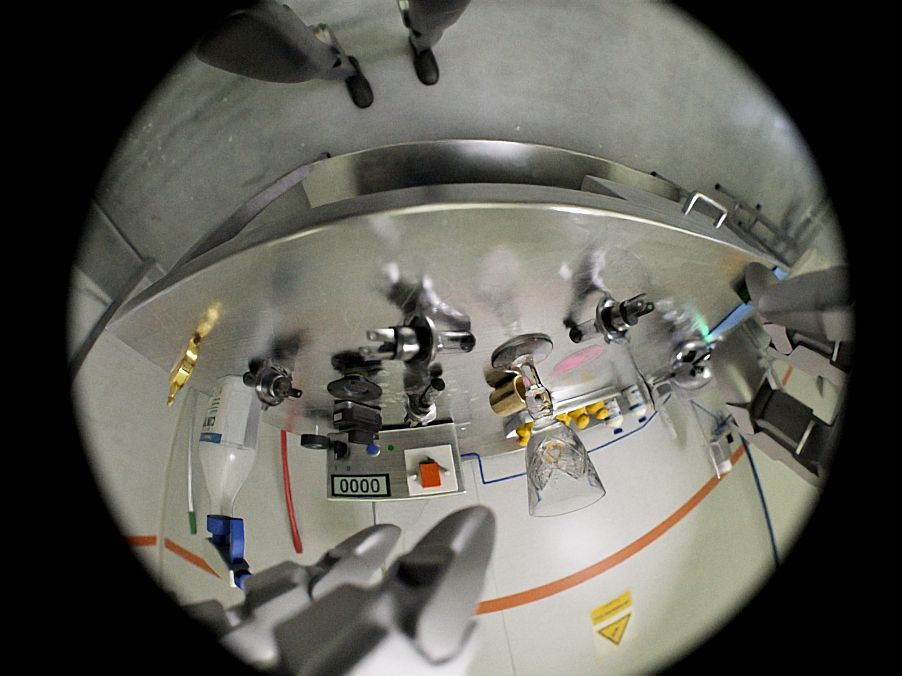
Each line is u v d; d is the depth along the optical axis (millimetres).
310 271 103
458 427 483
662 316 227
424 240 105
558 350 240
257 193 278
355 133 536
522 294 152
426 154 513
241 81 214
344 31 223
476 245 113
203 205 480
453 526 52
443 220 98
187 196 406
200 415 665
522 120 581
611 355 299
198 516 368
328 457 354
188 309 89
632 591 318
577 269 138
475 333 182
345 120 486
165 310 79
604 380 426
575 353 257
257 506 495
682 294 191
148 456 336
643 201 174
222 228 204
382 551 64
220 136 322
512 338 199
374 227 93
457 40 318
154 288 73
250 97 276
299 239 87
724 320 333
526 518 566
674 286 174
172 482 402
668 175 724
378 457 365
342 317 139
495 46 339
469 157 539
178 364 90
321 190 521
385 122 531
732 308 289
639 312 138
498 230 107
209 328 110
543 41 310
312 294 117
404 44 309
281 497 544
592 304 176
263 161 486
